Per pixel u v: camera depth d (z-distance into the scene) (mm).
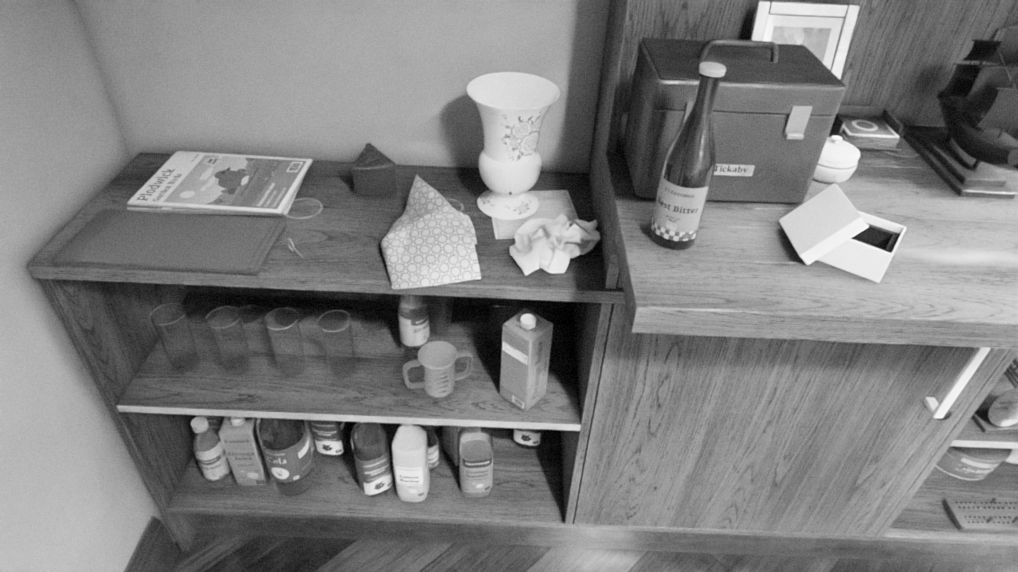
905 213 1036
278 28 1229
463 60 1260
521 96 1207
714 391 1251
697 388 1246
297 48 1251
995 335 848
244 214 1216
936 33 1192
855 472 1402
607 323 1148
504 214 1241
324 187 1307
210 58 1266
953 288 887
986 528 1568
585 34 1226
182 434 1595
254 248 1120
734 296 853
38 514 1164
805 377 1223
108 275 1083
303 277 1082
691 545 1689
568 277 1112
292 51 1255
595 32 1223
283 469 1498
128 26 1231
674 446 1357
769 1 1127
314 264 1110
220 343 1461
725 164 990
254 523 1659
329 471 1633
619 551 1702
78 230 1158
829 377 1221
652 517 1523
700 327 848
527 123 1122
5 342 1069
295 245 1150
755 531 1555
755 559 1701
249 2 1200
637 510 1506
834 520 1518
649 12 1178
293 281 1084
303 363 1424
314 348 1461
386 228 1204
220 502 1553
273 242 1144
